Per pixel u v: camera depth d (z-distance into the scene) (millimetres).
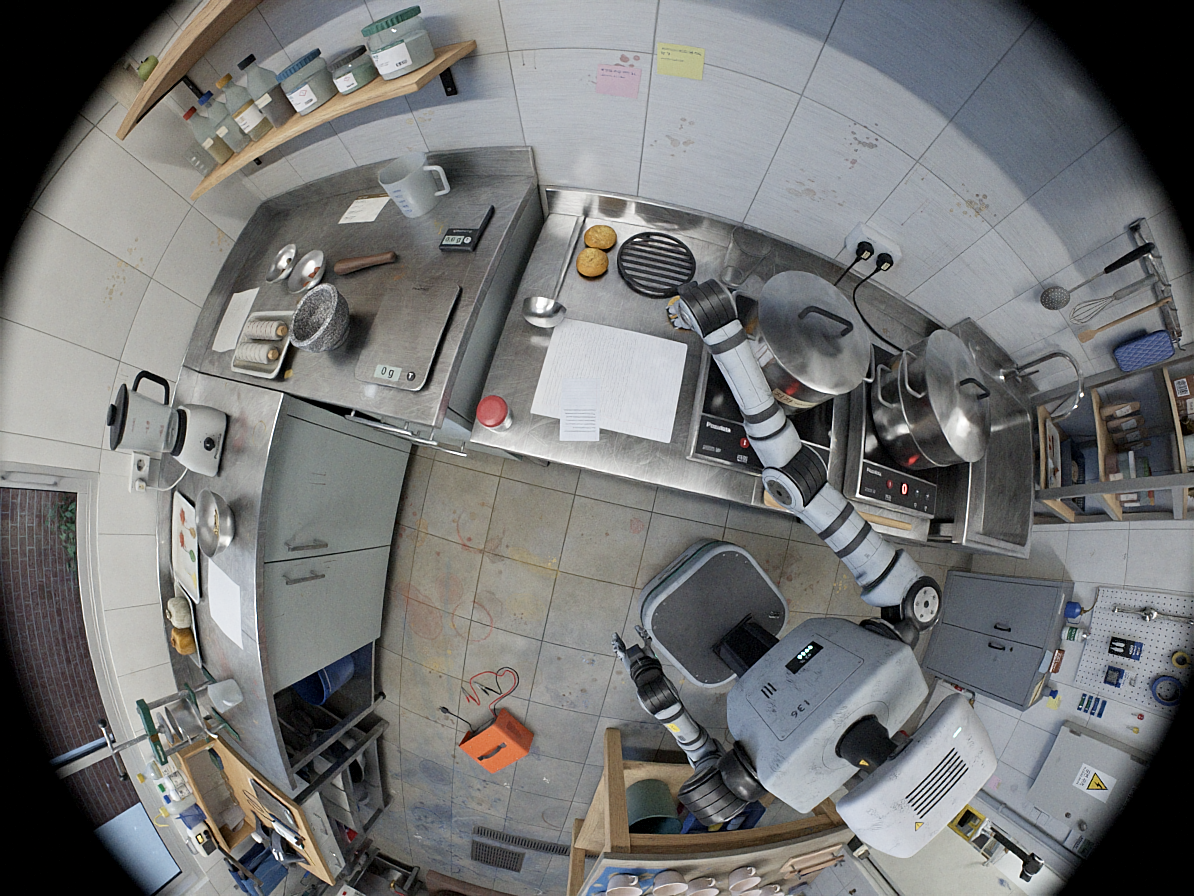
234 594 550
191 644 487
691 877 505
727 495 715
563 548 1409
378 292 632
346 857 572
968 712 162
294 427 695
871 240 538
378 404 603
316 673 1100
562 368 743
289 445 687
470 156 599
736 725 493
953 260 461
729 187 603
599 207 747
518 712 1323
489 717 1318
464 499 1429
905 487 649
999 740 537
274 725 515
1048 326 353
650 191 680
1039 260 241
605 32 272
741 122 420
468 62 331
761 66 275
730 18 193
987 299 479
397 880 897
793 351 499
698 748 634
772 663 554
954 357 459
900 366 567
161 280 335
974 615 1038
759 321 511
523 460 1448
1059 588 496
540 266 774
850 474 688
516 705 1327
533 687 1339
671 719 599
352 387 608
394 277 636
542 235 785
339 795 821
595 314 759
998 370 628
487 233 645
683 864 517
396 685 1326
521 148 578
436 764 1272
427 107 440
